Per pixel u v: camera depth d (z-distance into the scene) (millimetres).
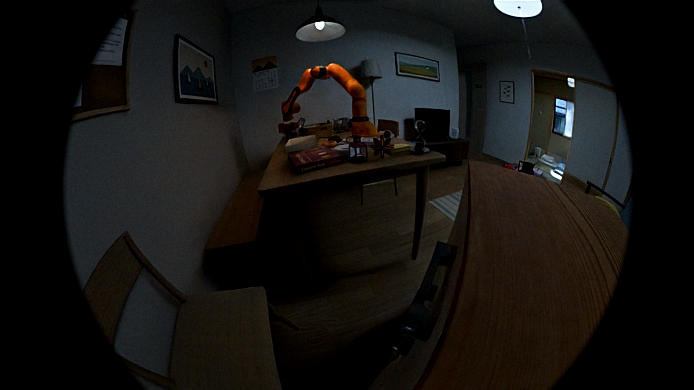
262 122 1770
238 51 1282
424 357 93
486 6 774
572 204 151
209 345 235
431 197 1710
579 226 101
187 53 509
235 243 695
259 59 1421
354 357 528
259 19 1159
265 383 188
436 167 2464
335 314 752
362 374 445
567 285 55
